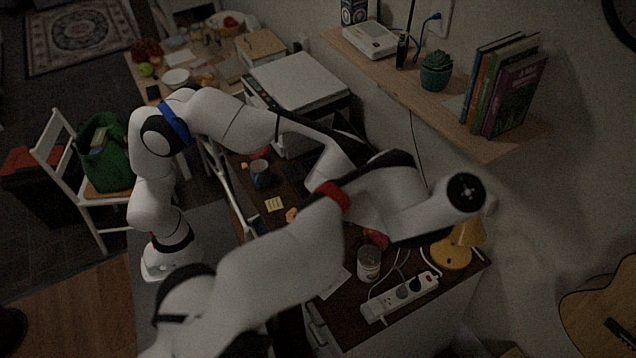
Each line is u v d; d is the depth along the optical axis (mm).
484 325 1563
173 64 2360
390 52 1227
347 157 923
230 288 525
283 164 1730
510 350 1365
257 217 1892
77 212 2491
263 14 2409
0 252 2457
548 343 1272
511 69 832
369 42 1242
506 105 889
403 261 1354
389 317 1230
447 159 1375
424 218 683
